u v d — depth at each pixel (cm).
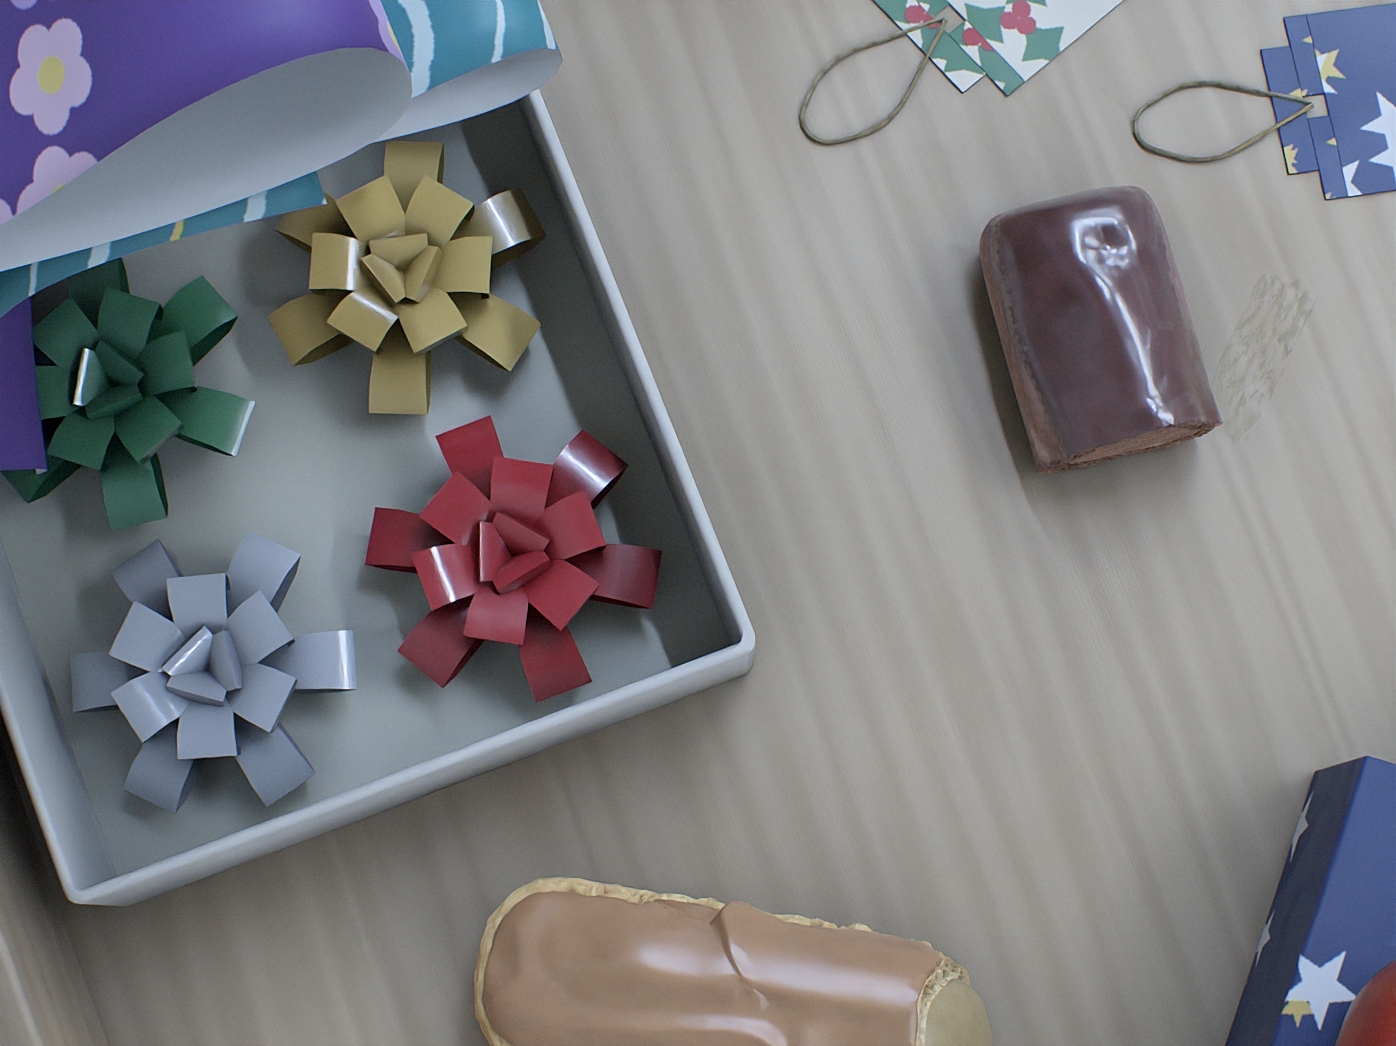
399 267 59.4
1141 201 59.1
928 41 62.4
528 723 55.3
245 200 46.8
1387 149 61.8
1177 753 59.5
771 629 60.0
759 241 61.6
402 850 59.2
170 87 40.4
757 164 61.9
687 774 59.5
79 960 58.8
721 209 61.7
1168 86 62.2
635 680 59.5
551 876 59.1
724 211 61.7
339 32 40.7
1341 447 60.7
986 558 60.3
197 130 46.5
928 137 62.0
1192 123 62.1
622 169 61.9
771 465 60.7
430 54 46.6
